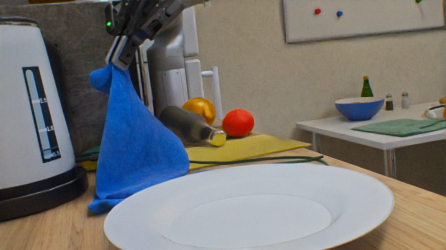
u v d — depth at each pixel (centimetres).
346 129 181.2
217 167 60.6
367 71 226.3
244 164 60.7
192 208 42.0
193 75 130.9
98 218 44.0
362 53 224.6
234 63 204.7
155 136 56.1
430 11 233.4
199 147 75.2
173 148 58.8
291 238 32.8
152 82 108.8
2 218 45.9
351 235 27.8
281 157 61.5
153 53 106.9
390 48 229.3
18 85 48.3
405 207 38.3
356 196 36.3
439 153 244.3
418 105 229.9
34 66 50.2
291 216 37.3
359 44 223.6
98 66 74.2
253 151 67.5
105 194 49.7
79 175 56.8
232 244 32.8
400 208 38.2
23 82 48.7
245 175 46.6
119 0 74.4
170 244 30.4
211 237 34.5
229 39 203.0
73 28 72.5
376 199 34.3
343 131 177.4
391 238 32.4
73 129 73.8
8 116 47.3
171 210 40.2
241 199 43.4
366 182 38.8
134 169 53.8
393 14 226.8
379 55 227.7
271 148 68.4
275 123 213.3
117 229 33.5
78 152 74.4
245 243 32.7
